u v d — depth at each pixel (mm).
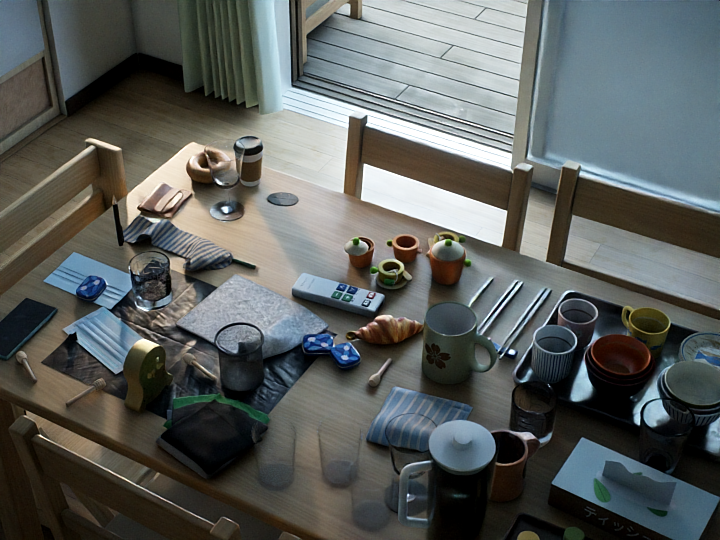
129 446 2121
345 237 2595
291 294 2446
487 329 2356
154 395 2203
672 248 3796
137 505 1919
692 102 3610
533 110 3909
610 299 2444
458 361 2216
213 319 2375
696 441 2135
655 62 3598
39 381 2245
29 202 2561
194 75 4410
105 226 2616
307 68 4649
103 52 4429
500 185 2619
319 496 2038
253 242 2578
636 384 2140
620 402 2208
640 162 3816
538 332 2228
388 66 4667
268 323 2369
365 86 4548
